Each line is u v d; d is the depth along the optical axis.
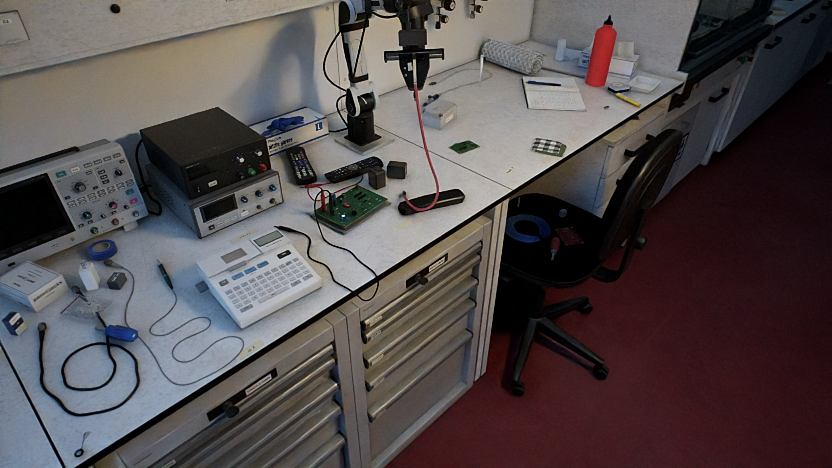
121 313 1.135
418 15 1.305
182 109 1.536
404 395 1.730
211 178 1.301
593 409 1.997
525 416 1.971
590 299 2.468
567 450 1.863
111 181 1.290
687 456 1.849
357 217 1.386
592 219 2.007
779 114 4.120
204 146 1.315
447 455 1.845
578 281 1.782
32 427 0.917
